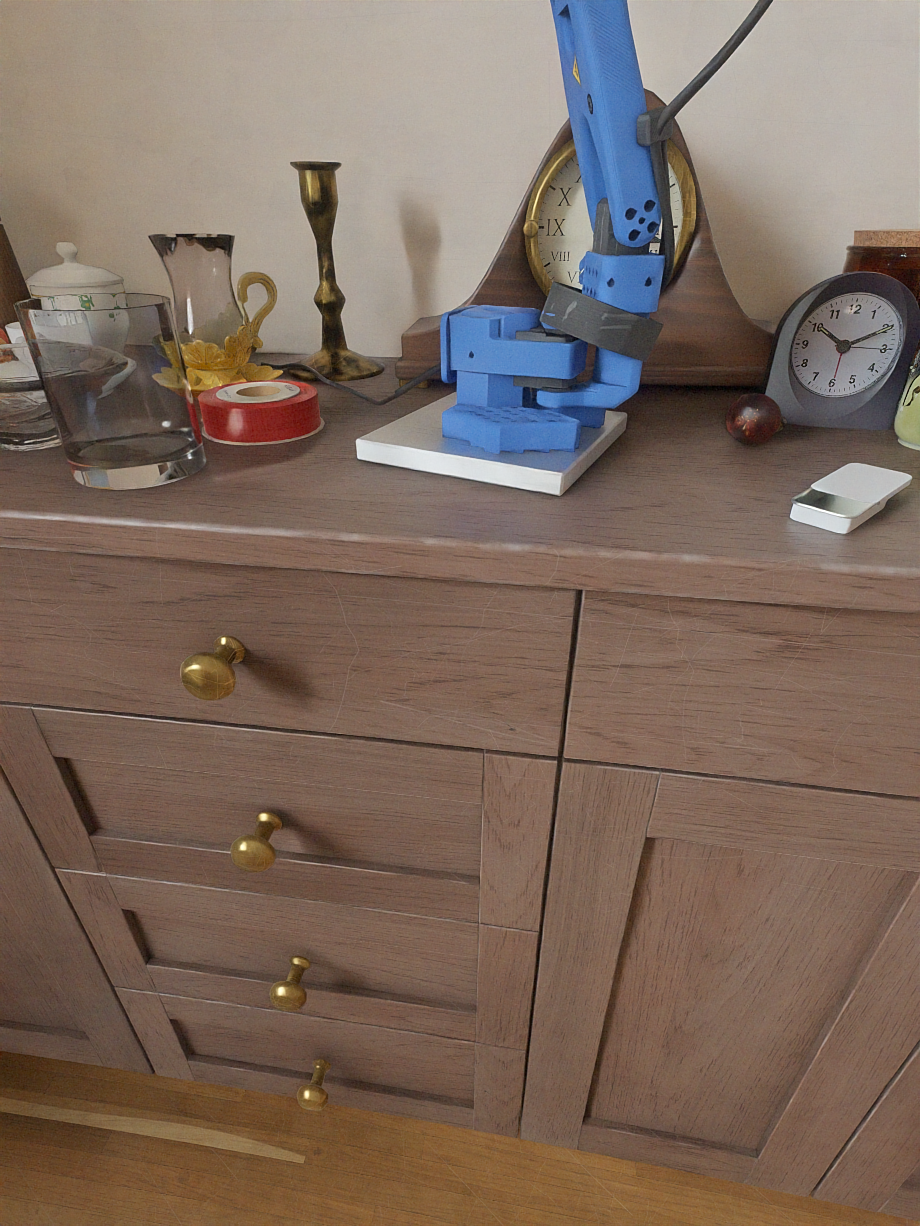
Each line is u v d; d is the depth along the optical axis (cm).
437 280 68.6
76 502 36.7
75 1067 89.2
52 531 35.8
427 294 69.4
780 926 47.2
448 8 57.4
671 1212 76.6
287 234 68.4
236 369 56.8
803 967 49.3
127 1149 81.7
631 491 38.1
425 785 43.9
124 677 42.7
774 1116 61.0
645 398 56.2
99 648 41.6
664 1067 59.8
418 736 41.6
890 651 33.5
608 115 31.7
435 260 67.6
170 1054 72.2
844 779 38.3
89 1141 82.4
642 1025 56.8
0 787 50.9
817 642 33.8
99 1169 80.1
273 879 52.3
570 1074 61.5
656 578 31.9
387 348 72.9
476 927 51.7
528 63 58.5
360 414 52.2
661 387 59.5
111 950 62.0
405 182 64.5
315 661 39.6
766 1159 64.1
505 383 41.2
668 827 42.6
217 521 34.5
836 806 39.5
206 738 44.7
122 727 45.3
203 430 48.0
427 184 64.3
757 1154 64.5
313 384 60.8
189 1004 65.5
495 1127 69.8
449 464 39.5
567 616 35.2
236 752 45.0
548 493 37.5
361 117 62.3
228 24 60.3
